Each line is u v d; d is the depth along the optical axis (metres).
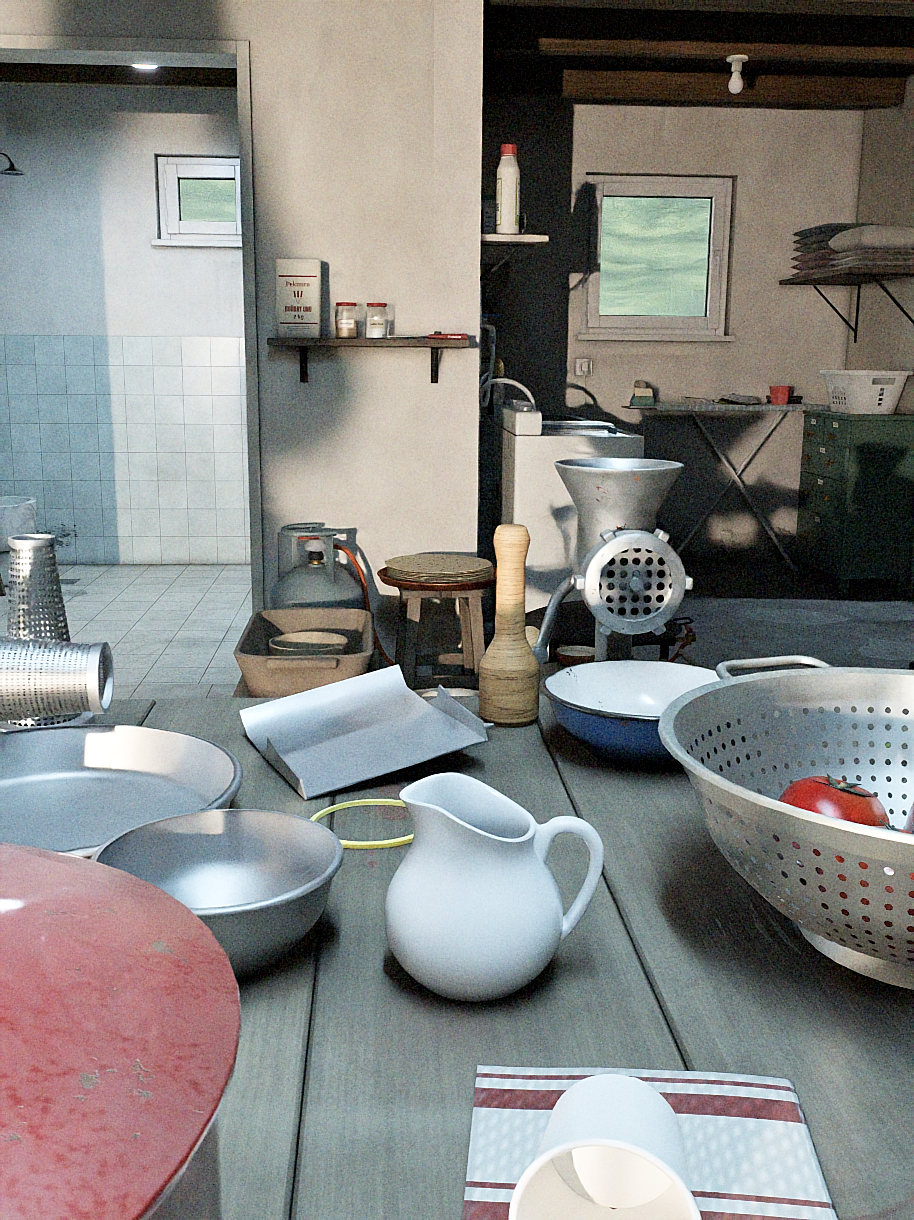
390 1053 0.535
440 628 4.017
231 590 5.707
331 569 3.640
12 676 0.568
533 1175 0.411
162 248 6.074
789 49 4.834
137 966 0.271
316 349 3.800
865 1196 0.446
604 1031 0.554
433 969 0.560
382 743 0.911
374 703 0.997
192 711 1.045
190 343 6.179
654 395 6.396
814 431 5.902
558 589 1.139
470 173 3.720
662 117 6.103
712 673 0.987
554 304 6.262
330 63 3.627
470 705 1.070
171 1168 0.214
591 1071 0.517
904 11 3.790
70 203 6.001
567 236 6.194
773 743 0.744
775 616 5.230
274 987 0.590
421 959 0.562
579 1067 0.525
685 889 0.703
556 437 3.979
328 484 3.891
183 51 3.581
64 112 5.911
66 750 0.877
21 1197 0.199
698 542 6.580
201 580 5.953
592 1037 0.549
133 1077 0.232
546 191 6.141
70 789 0.854
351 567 3.953
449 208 3.737
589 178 6.213
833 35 4.834
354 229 3.731
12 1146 0.208
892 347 5.838
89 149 5.954
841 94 5.668
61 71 5.422
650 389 6.048
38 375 6.162
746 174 6.189
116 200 6.012
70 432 6.232
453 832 0.557
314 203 3.708
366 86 3.647
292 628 3.234
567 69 5.564
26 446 6.232
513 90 5.567
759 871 0.581
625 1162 0.432
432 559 3.617
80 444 6.248
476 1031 0.553
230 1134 0.478
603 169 6.137
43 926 0.279
